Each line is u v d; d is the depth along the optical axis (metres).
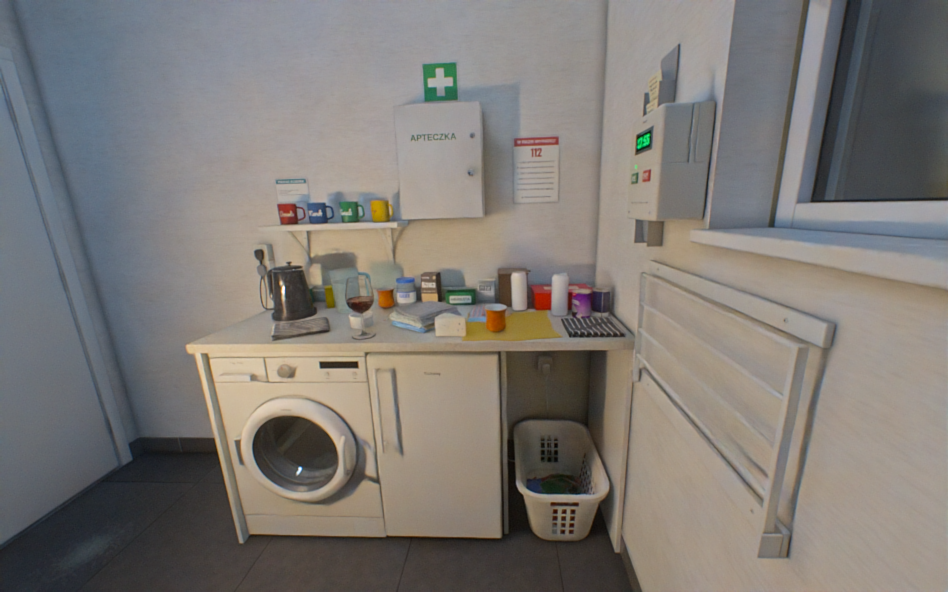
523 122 1.641
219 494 1.827
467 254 1.798
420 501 1.463
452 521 1.478
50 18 1.642
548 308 1.586
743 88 0.734
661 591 1.078
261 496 1.521
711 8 0.777
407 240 1.797
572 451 1.891
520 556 1.455
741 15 0.705
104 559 1.497
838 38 0.663
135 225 1.852
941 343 0.377
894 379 0.423
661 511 1.069
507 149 1.672
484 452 1.393
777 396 0.556
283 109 1.682
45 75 1.702
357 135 1.692
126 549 1.539
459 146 1.538
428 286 1.715
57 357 1.778
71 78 1.699
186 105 1.700
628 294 1.322
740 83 0.732
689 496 0.903
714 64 0.769
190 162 1.762
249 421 1.387
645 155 0.858
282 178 1.757
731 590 0.739
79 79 1.698
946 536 0.376
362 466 1.459
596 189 1.693
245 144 1.728
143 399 2.099
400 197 1.602
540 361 1.860
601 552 1.461
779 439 0.549
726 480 0.727
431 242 1.793
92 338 1.916
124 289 1.940
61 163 1.797
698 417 0.855
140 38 1.642
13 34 1.635
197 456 2.121
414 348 1.262
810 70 0.692
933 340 0.384
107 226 1.862
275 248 1.842
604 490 1.432
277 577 1.400
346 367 1.352
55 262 1.776
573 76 1.587
